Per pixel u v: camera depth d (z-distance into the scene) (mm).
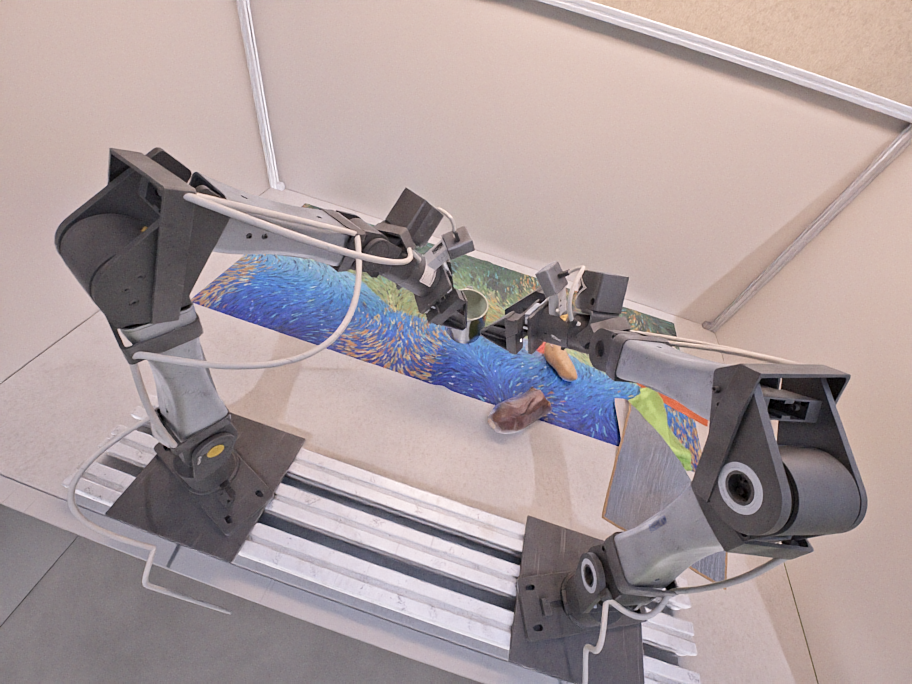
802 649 590
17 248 579
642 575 389
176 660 1068
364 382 758
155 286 285
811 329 786
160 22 675
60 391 626
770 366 282
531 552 567
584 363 915
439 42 792
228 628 1139
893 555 526
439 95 865
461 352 857
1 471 534
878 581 533
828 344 737
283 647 1136
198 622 1133
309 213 415
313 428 674
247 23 839
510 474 691
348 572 515
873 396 624
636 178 884
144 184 294
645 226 959
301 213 402
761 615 613
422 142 952
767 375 267
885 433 588
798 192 816
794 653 584
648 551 375
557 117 836
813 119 722
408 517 594
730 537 288
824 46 689
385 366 793
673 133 801
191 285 311
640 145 833
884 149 723
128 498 508
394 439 692
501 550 593
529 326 595
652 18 725
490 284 1043
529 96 821
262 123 1001
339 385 742
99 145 647
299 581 524
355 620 510
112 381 655
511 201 1003
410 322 890
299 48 867
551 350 861
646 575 389
